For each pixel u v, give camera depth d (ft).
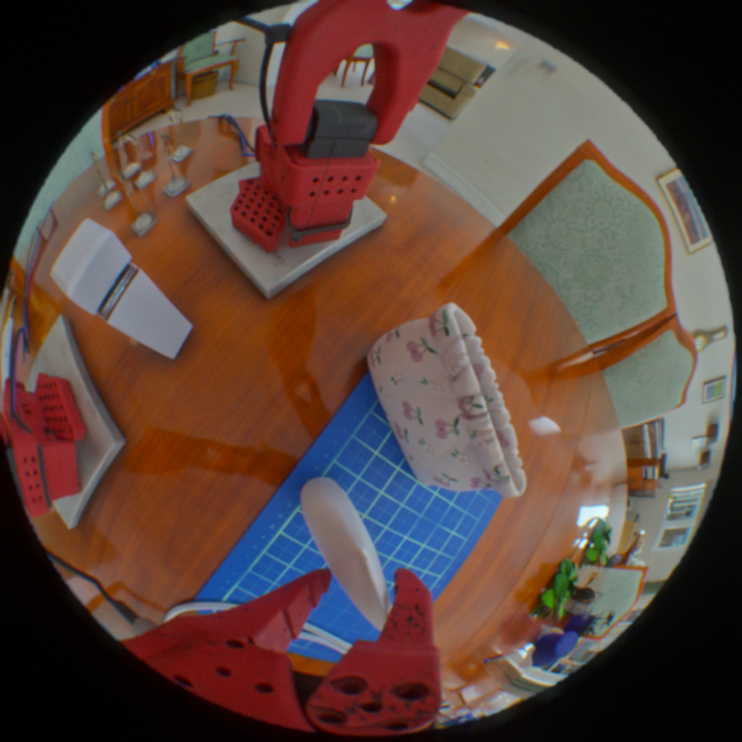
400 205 0.858
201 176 0.611
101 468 0.356
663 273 0.733
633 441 4.436
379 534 0.607
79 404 0.346
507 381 0.869
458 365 0.391
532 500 0.834
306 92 0.172
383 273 0.765
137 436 0.450
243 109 3.474
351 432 0.638
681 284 1.938
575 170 0.810
